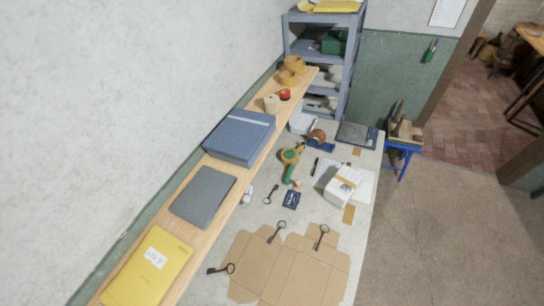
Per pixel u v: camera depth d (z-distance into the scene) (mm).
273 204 1010
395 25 1171
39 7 271
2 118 272
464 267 1265
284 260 830
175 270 499
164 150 602
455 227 1446
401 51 1267
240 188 653
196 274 844
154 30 462
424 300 1196
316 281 761
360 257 794
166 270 497
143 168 552
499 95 2337
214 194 633
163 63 513
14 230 319
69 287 434
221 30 666
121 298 466
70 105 357
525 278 1138
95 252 480
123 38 406
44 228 365
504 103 2230
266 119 753
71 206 405
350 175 937
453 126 2108
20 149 304
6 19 243
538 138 1277
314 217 935
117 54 406
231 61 766
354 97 1706
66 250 413
